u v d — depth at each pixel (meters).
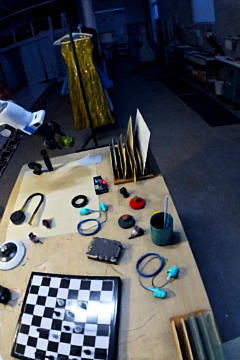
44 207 0.936
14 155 3.374
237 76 3.257
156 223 0.730
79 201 0.936
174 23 6.308
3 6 5.770
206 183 2.193
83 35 2.116
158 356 0.424
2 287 0.586
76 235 0.791
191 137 2.960
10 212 0.939
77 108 2.701
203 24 4.468
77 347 0.445
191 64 6.167
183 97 4.299
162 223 0.735
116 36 10.559
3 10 6.295
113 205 0.890
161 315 0.519
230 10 3.142
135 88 5.254
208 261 1.514
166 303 0.545
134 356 0.433
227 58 3.357
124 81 6.038
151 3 8.205
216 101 3.977
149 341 0.462
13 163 3.160
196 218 1.864
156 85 5.264
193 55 4.456
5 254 0.703
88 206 0.904
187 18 5.199
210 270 1.451
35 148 3.422
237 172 2.249
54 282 0.615
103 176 1.051
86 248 0.739
